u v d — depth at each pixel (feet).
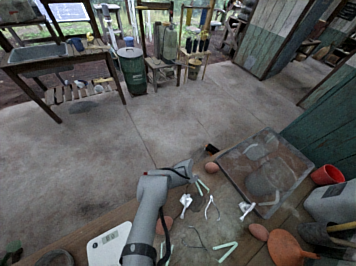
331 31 13.776
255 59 9.596
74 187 4.213
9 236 3.300
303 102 8.122
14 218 3.539
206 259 1.516
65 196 4.030
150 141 5.594
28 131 5.232
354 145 1.993
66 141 5.158
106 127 5.778
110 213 1.683
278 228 1.795
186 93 7.920
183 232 1.653
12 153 4.620
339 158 2.219
